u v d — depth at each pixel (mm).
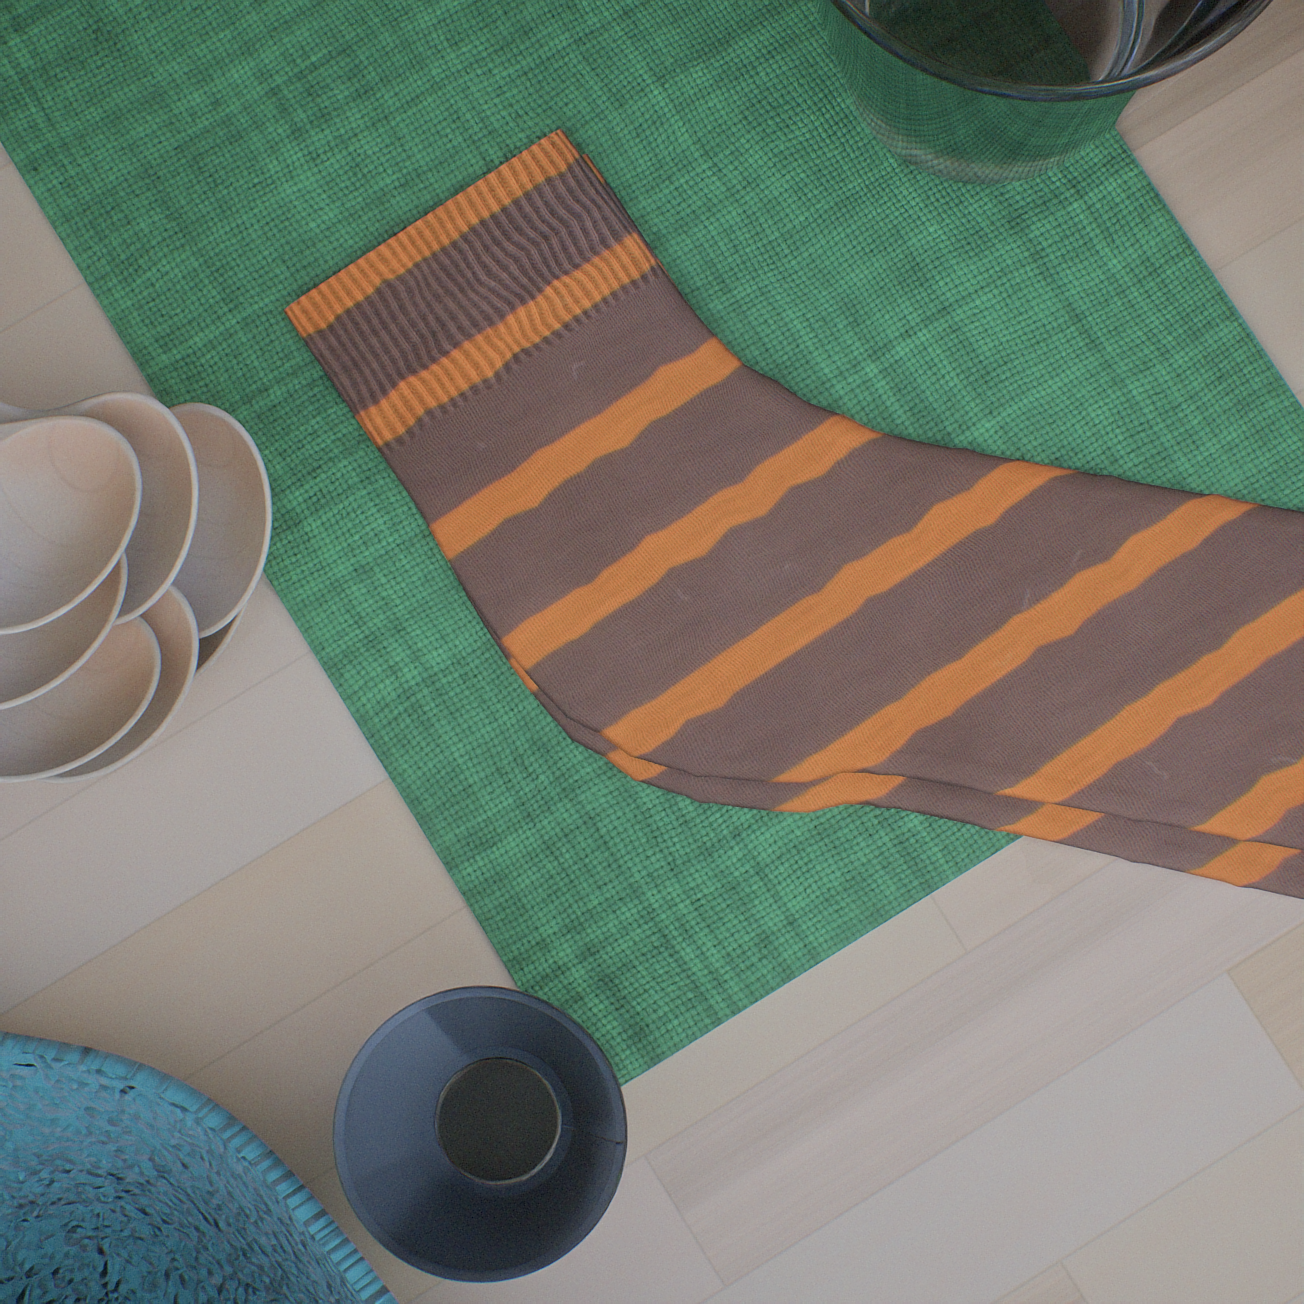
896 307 511
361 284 508
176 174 515
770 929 497
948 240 513
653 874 498
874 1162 493
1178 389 509
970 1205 492
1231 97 518
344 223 514
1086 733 496
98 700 482
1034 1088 495
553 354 506
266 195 515
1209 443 508
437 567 505
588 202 509
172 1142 467
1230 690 497
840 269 512
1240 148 517
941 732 496
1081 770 495
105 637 487
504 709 502
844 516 502
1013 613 499
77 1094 468
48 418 476
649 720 497
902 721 497
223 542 492
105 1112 469
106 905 500
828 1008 497
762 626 499
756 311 511
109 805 502
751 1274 491
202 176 515
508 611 500
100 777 503
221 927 499
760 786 498
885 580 500
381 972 498
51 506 480
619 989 495
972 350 510
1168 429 508
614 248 508
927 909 499
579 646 499
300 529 506
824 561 501
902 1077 495
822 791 498
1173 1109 494
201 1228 479
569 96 517
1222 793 496
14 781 464
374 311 507
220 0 520
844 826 499
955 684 498
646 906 497
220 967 498
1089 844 498
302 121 517
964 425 508
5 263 516
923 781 497
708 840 499
